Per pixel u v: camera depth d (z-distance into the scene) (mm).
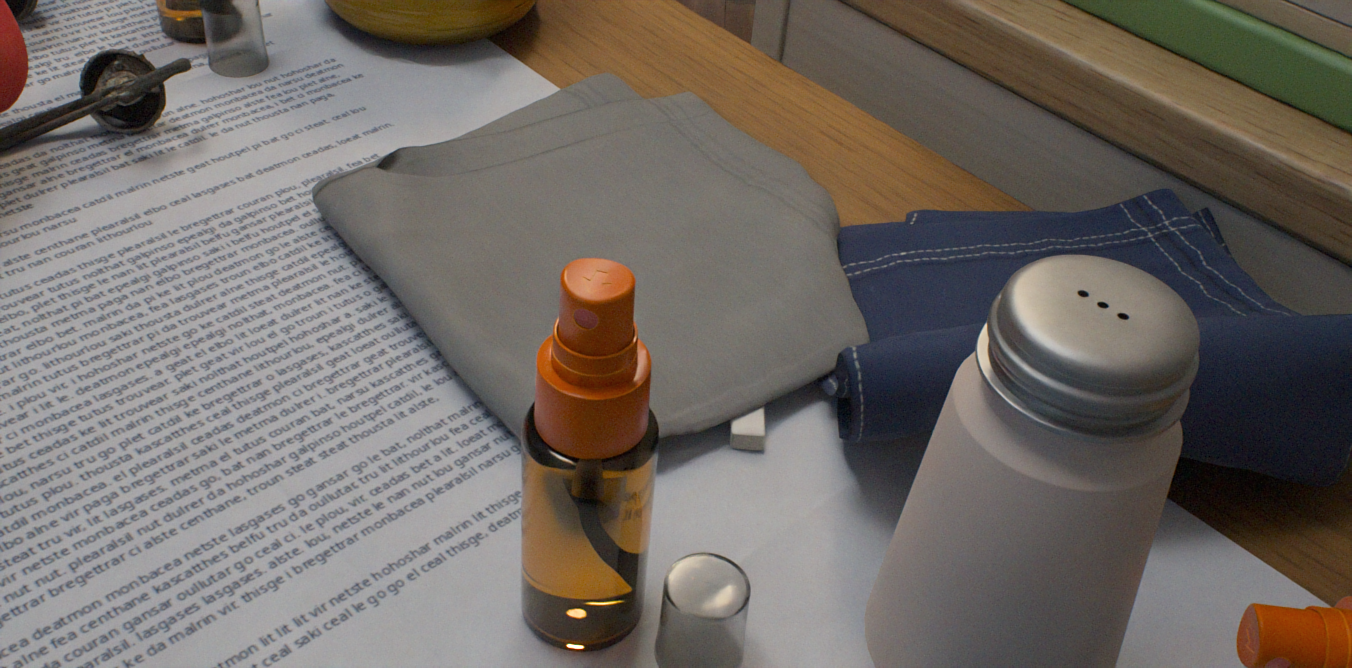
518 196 454
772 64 549
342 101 505
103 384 388
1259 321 362
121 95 450
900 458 388
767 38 594
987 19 506
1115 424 264
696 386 388
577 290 273
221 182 462
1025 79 504
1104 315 266
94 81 477
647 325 407
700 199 458
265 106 499
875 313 425
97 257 429
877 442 392
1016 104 514
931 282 435
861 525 368
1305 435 364
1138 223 468
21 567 340
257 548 348
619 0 579
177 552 346
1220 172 462
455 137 493
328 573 344
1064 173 510
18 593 334
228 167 469
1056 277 274
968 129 535
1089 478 269
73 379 389
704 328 404
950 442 285
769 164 475
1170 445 278
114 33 528
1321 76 455
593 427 286
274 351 403
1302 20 456
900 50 544
